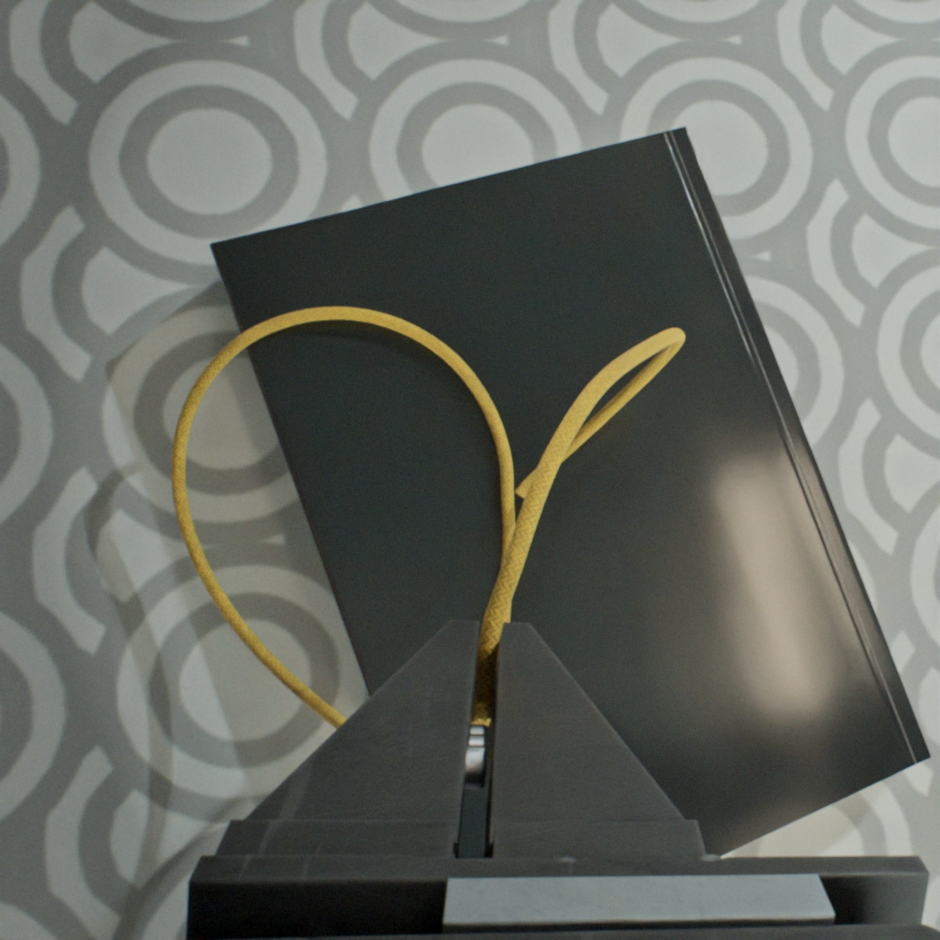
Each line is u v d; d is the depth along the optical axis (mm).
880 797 377
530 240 357
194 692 334
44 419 336
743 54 409
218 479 345
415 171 374
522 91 387
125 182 352
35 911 316
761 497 363
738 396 367
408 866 127
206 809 330
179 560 339
